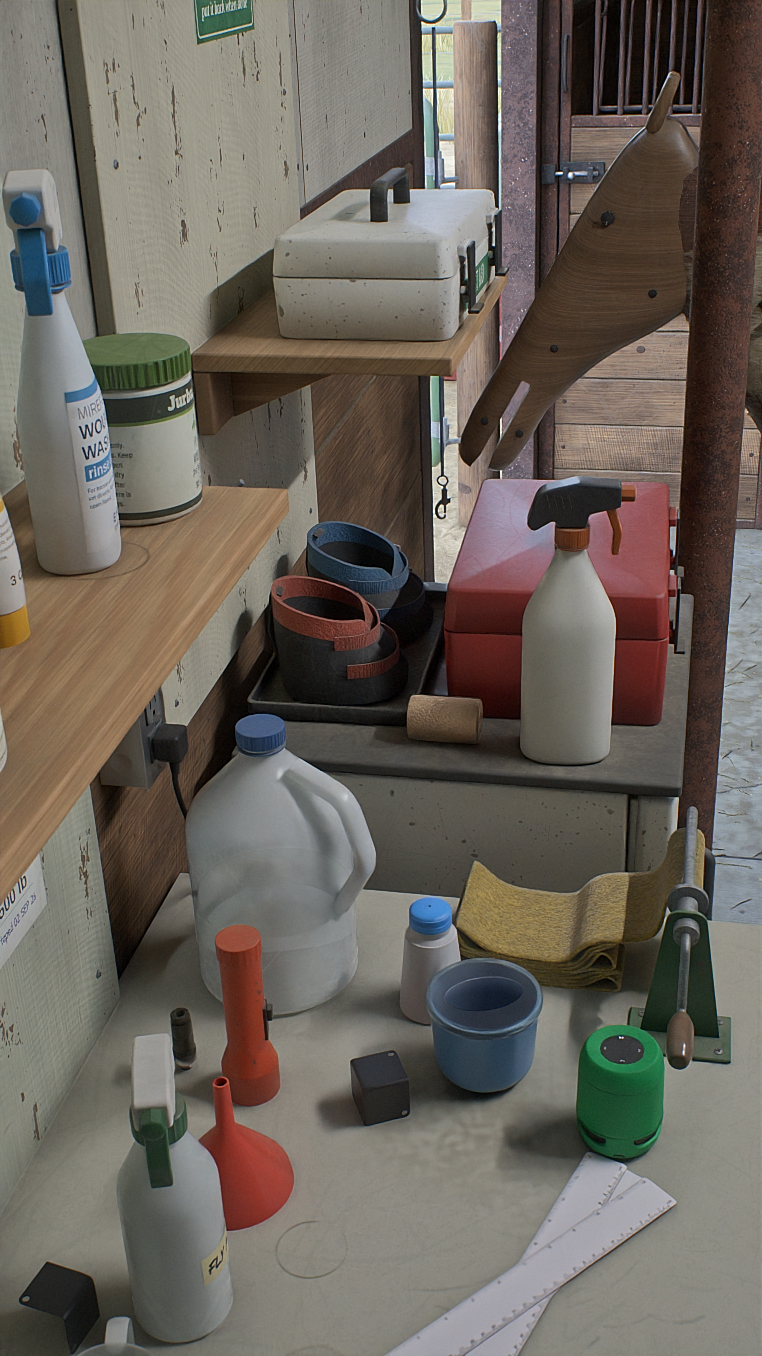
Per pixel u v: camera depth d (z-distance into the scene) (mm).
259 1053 1274
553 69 4332
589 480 1457
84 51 1211
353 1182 1205
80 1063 1332
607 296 2349
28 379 919
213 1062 1338
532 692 1539
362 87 2226
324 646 1657
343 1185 1203
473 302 1534
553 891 1617
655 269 2316
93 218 1270
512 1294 1095
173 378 1012
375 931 1501
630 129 4371
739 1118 1253
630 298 2344
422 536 2935
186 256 1473
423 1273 1122
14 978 1187
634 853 1584
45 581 964
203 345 1524
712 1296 1094
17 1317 1100
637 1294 1098
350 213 1600
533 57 4221
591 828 1571
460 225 1522
